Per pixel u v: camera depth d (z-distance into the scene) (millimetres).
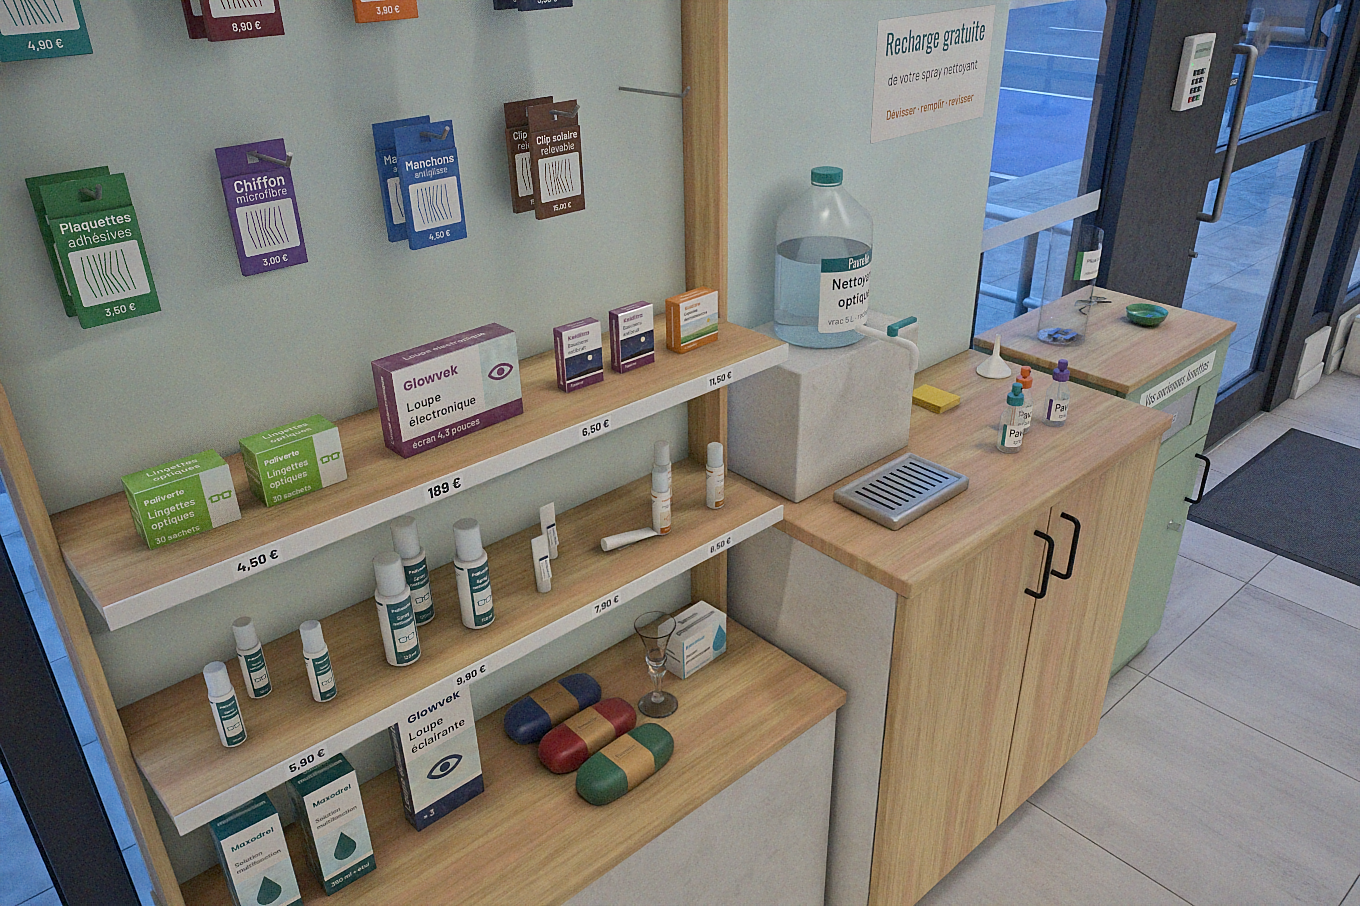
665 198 1562
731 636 1849
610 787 1498
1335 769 2420
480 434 1280
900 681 1646
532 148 1272
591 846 1448
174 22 1050
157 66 1054
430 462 1219
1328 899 2112
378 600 1272
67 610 1100
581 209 1350
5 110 981
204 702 1264
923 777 1830
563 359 1359
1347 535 3262
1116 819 2300
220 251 1156
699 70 1474
